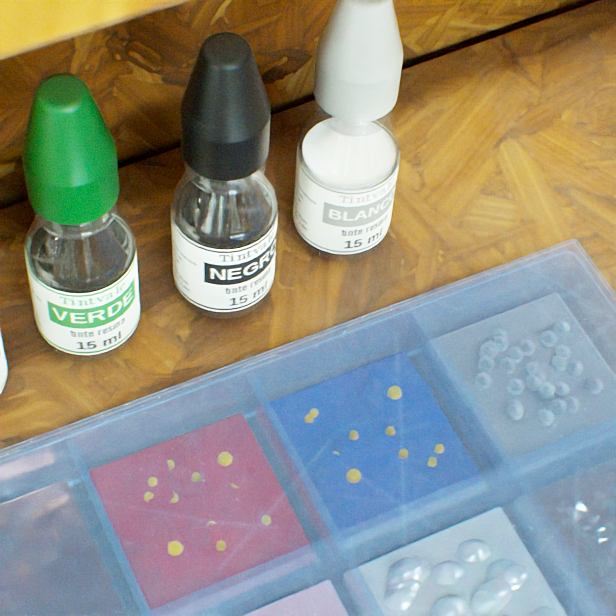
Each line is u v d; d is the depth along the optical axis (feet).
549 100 1.408
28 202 1.298
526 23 1.488
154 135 1.340
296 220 1.270
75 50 1.212
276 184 1.327
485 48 1.443
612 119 1.399
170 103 1.317
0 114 1.225
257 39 1.309
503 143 1.373
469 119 1.388
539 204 1.333
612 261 1.300
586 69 1.435
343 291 1.263
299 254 1.283
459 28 1.440
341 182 1.204
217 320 1.238
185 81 1.305
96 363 1.206
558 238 1.311
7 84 1.203
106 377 1.199
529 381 1.178
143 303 1.243
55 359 1.206
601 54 1.448
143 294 1.248
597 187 1.349
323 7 1.320
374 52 1.095
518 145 1.372
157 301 1.245
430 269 1.282
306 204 1.235
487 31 1.466
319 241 1.257
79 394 1.188
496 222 1.317
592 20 1.475
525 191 1.341
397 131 1.373
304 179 1.215
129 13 0.262
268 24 1.301
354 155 1.222
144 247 1.277
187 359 1.213
